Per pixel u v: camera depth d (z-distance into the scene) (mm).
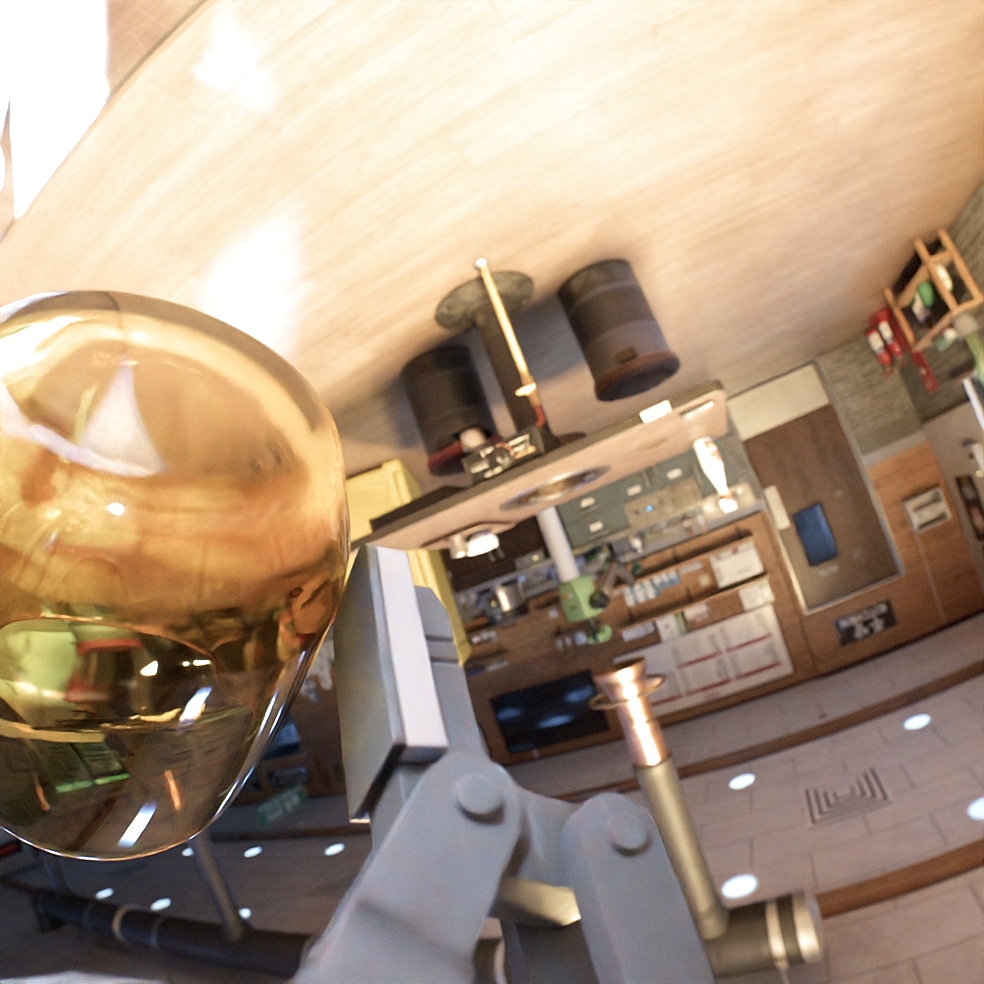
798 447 4859
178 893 4028
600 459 1662
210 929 2469
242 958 2248
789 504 4867
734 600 4924
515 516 2204
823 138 1581
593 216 1710
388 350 2123
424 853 50
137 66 205
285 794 5302
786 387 4920
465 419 2197
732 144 1520
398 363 2259
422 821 53
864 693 3801
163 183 998
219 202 1121
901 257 2907
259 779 7011
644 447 1729
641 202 1708
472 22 910
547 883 57
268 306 1572
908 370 4233
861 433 4596
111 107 776
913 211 2313
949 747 2470
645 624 5004
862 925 1590
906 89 1380
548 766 5240
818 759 3149
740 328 3289
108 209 987
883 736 3007
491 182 1407
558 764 5197
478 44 967
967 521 4037
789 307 3193
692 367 3773
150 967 2665
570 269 1998
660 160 1517
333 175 1188
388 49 913
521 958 61
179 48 736
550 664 5538
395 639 74
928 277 2914
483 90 1092
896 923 1503
